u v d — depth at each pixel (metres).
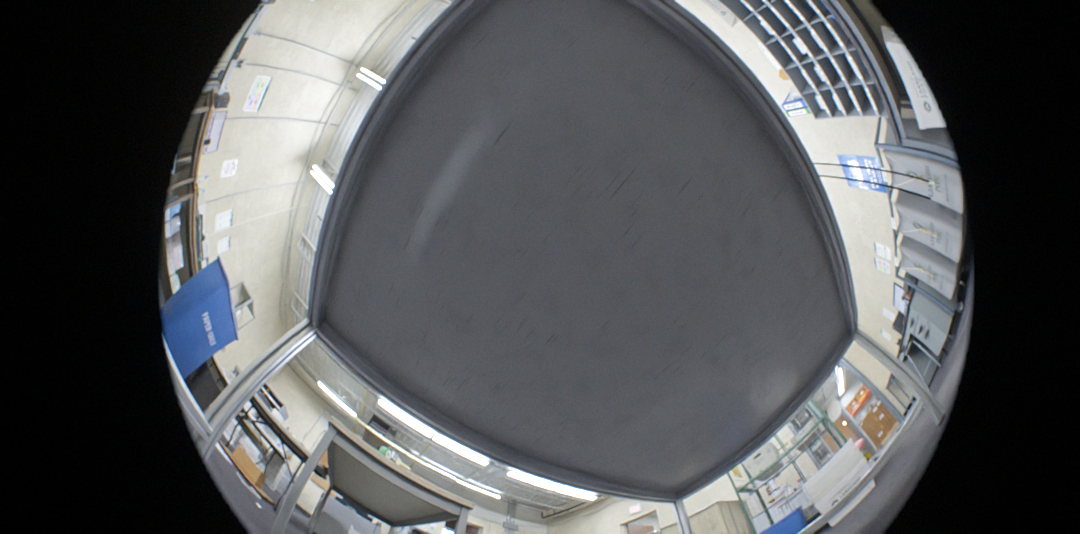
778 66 0.954
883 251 1.183
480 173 0.437
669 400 0.635
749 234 0.484
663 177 0.447
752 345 0.588
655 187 0.453
